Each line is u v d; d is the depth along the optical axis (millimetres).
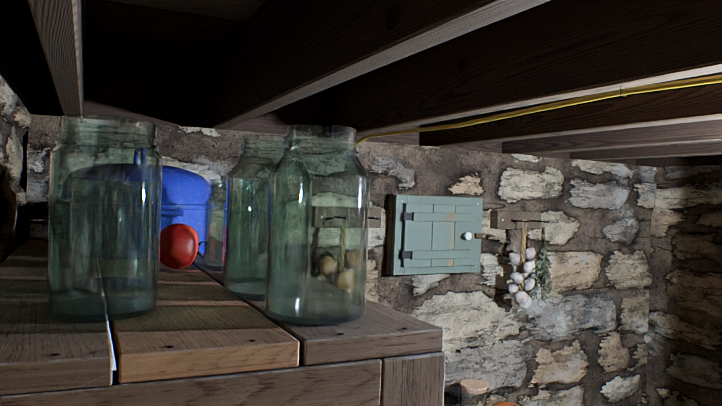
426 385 474
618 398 2615
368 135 1746
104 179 848
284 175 1852
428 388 475
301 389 424
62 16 639
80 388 358
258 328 458
